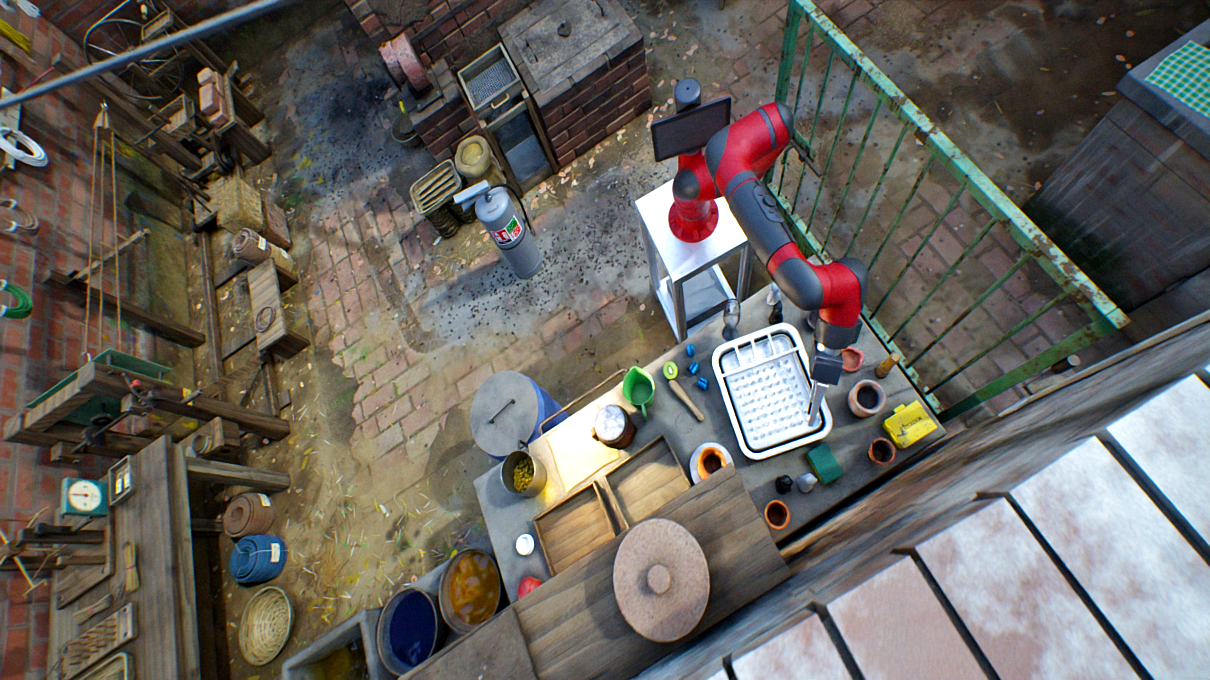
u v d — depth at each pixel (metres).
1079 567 0.510
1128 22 2.657
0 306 2.125
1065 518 0.526
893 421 1.530
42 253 2.939
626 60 2.917
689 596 0.848
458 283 3.235
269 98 4.408
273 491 3.088
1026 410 1.112
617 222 3.074
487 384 2.151
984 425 1.350
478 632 0.992
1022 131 2.616
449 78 3.006
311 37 4.545
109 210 3.525
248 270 3.649
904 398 1.589
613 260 2.996
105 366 2.241
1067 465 0.540
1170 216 1.877
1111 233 2.105
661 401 1.786
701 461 1.540
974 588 0.526
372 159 3.819
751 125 1.203
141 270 3.551
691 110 1.464
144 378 2.395
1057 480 0.538
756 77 3.155
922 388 1.778
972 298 2.422
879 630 0.533
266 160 4.144
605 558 0.995
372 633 2.024
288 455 3.145
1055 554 0.522
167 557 2.150
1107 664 0.481
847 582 0.595
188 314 3.776
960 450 1.146
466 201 2.542
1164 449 0.522
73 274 2.887
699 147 1.603
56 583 2.259
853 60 1.345
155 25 3.716
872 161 2.776
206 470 2.551
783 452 1.629
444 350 3.098
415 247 3.430
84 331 2.963
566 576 1.003
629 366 2.756
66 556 2.064
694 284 2.540
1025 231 1.093
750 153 1.212
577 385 2.798
